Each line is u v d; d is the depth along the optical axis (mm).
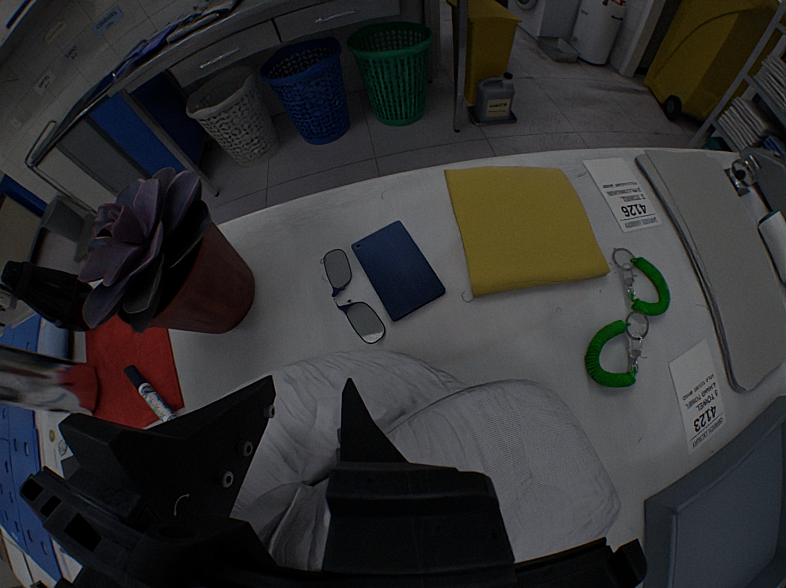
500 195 273
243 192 1467
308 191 1399
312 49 1190
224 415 84
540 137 1365
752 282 197
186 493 60
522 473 126
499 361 237
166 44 691
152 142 1140
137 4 662
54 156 861
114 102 831
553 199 266
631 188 274
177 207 171
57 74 697
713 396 183
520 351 237
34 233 1731
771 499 104
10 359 144
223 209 1449
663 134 1318
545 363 230
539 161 299
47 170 899
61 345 275
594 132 1353
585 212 260
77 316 268
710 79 879
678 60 1049
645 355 217
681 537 138
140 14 721
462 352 243
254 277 292
